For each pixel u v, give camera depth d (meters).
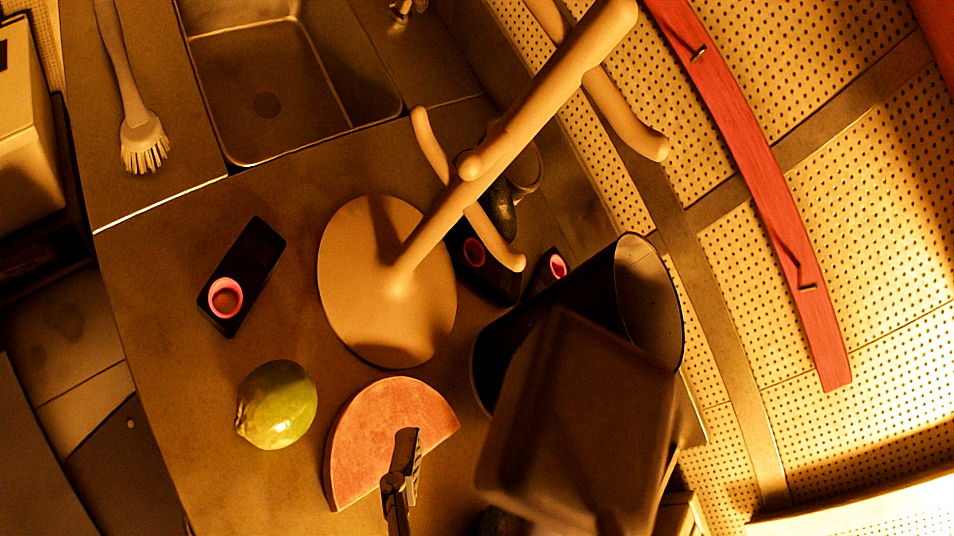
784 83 0.308
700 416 0.476
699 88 0.368
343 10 0.559
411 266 0.376
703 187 0.415
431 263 0.438
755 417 0.415
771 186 0.333
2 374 0.306
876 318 0.271
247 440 0.284
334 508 0.298
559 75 0.204
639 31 0.420
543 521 0.052
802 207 0.324
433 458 0.376
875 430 0.280
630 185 0.492
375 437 0.330
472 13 0.583
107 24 0.341
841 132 0.269
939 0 0.122
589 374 0.051
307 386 0.301
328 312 0.374
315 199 0.415
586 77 0.198
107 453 0.869
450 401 0.406
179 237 0.337
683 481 0.530
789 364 0.369
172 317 0.312
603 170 0.517
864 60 0.231
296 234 0.392
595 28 0.180
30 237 0.715
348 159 0.451
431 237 0.336
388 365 0.382
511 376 0.065
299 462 0.322
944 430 0.203
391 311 0.394
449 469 0.379
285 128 0.575
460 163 0.208
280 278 0.370
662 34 0.399
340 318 0.375
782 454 0.391
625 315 0.359
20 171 0.599
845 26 0.237
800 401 0.363
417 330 0.404
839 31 0.244
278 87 0.594
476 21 0.582
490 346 0.403
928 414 0.221
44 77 0.786
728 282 0.417
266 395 0.279
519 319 0.372
